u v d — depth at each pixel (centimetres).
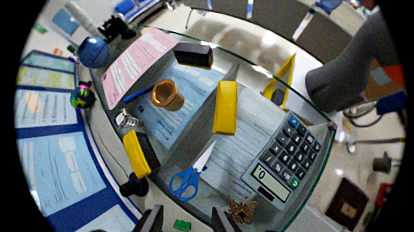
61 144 11.0
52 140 9.2
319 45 57.9
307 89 34.8
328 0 75.3
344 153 73.2
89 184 11.3
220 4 86.4
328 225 14.0
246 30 137.2
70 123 16.4
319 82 28.9
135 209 13.8
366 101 43.7
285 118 16.2
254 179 13.4
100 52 22.2
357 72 14.0
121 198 13.8
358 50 11.4
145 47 26.7
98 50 21.3
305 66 38.5
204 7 101.8
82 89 18.6
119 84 24.0
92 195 10.2
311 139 13.9
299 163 13.5
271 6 58.9
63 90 19.8
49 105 12.1
